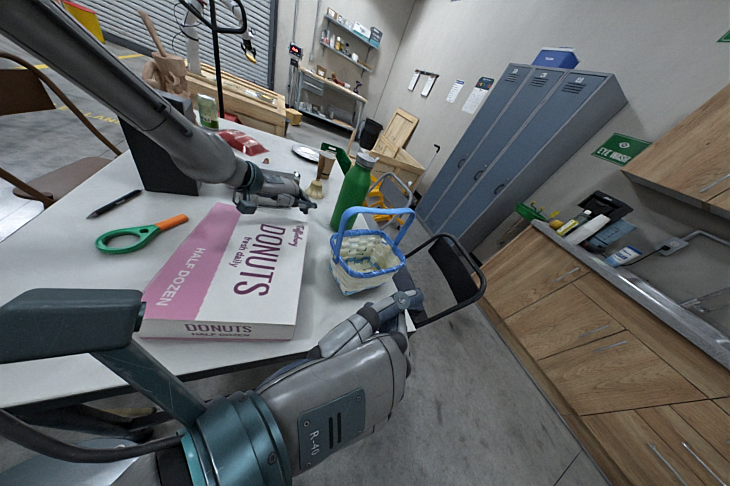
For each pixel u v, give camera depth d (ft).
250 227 1.435
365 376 0.384
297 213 2.159
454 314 5.570
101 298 0.208
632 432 3.472
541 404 4.504
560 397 4.471
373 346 0.423
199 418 0.271
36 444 0.181
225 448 0.243
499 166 6.160
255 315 1.013
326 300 1.509
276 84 13.977
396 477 2.691
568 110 4.784
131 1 10.008
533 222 4.842
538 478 3.370
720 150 3.346
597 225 4.012
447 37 10.296
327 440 0.339
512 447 3.572
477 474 3.074
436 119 10.662
